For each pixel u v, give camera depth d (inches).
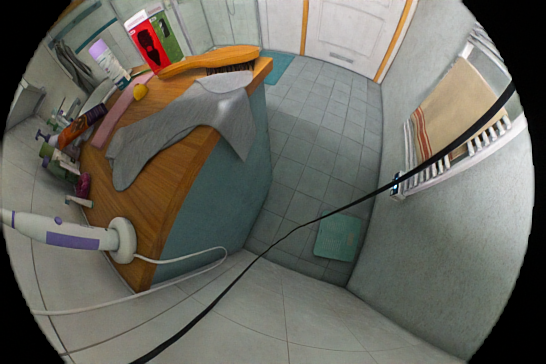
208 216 12.41
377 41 34.42
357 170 41.29
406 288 13.79
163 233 6.76
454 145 2.14
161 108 8.82
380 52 38.51
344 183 40.42
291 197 40.27
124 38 22.56
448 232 10.39
